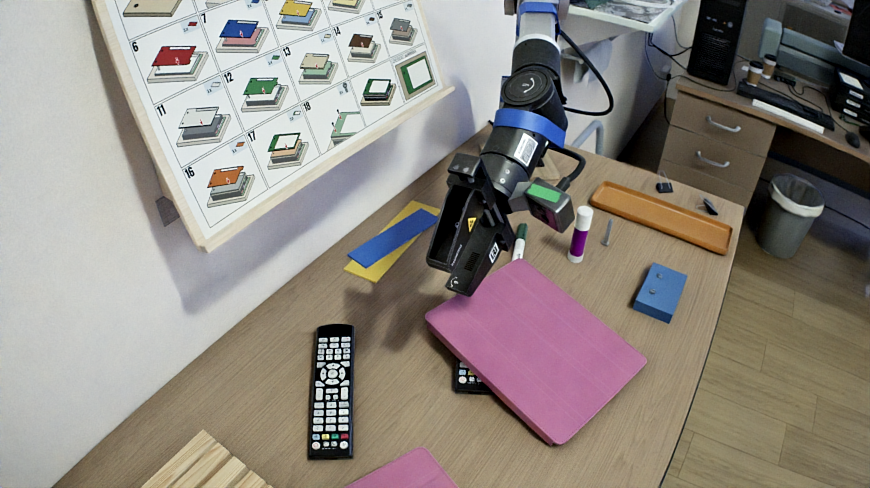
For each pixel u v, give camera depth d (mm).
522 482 552
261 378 654
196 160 469
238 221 501
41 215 416
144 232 542
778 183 2221
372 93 648
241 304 727
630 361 666
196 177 470
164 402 611
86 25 389
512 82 560
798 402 1595
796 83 2063
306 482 544
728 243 865
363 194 895
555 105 552
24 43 338
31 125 376
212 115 478
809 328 1872
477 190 474
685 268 831
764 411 1582
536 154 537
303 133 569
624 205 962
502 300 724
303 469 557
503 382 625
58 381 479
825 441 1447
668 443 583
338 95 605
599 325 707
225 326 712
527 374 638
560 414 599
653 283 775
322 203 809
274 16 521
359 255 836
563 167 1066
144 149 505
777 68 2181
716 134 1923
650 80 2890
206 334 683
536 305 723
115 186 488
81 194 453
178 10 432
